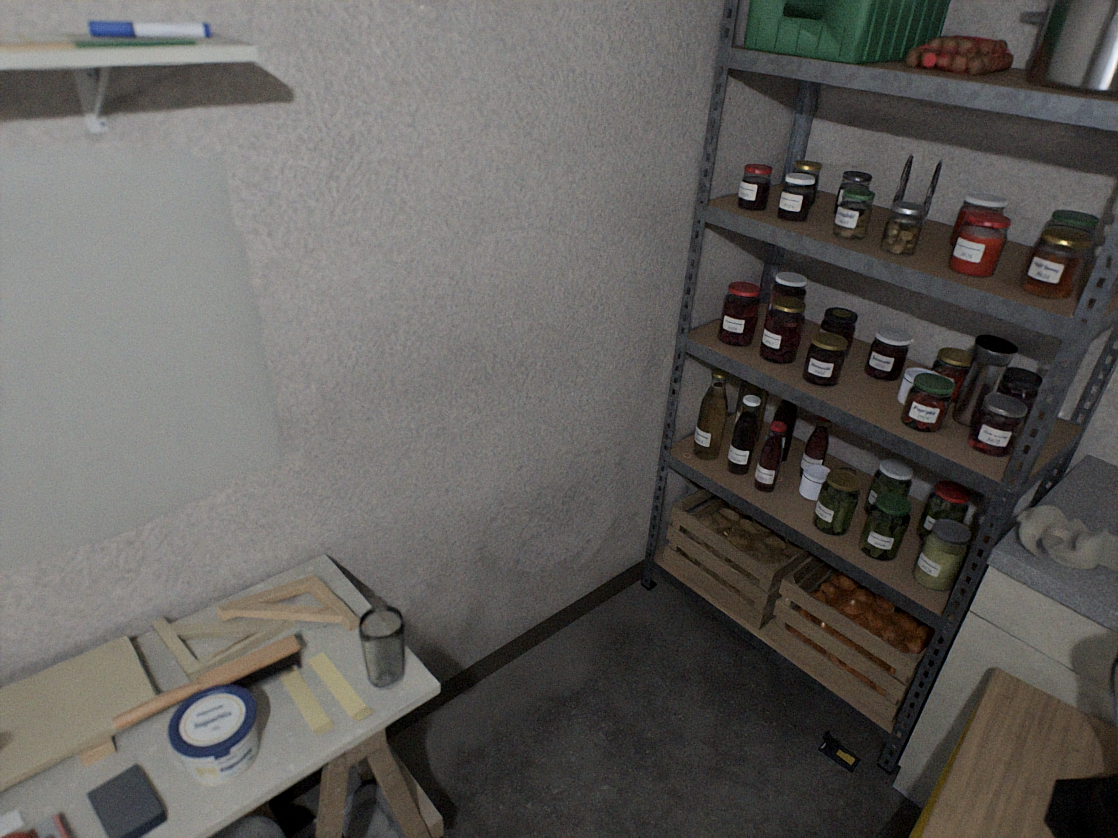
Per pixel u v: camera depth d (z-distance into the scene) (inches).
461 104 53.09
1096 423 68.75
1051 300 55.77
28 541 45.74
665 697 85.07
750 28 64.28
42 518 45.71
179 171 42.76
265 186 46.45
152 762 44.91
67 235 40.38
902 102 72.65
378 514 64.34
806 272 86.17
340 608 54.91
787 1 61.21
